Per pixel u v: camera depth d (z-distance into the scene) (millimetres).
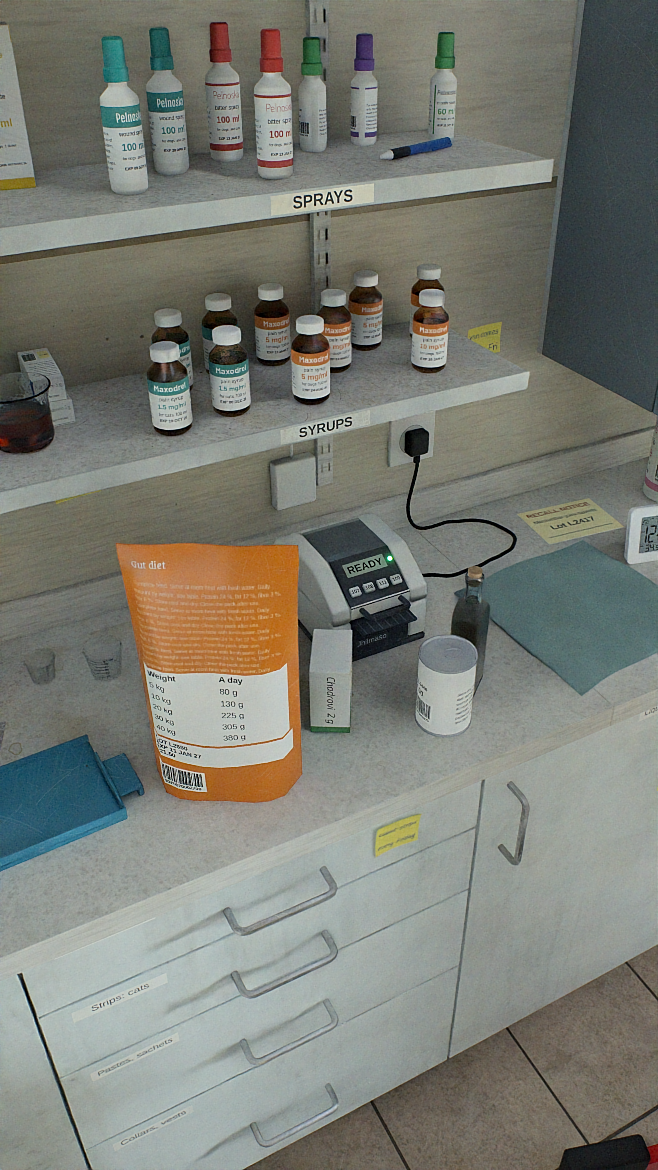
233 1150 1424
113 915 971
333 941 1210
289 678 1019
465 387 1184
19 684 1265
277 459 1410
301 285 1285
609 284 1352
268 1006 1256
